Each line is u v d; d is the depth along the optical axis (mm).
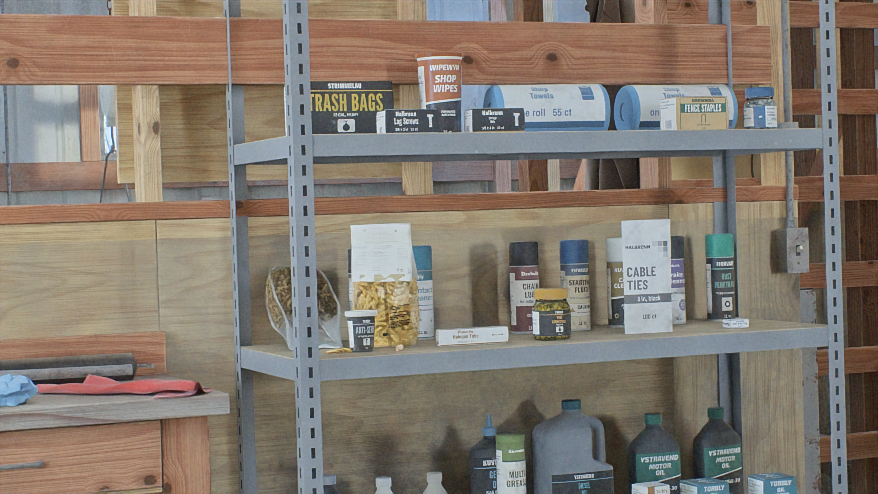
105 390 3197
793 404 4233
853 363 6169
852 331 6281
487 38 3885
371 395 3813
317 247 3764
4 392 3056
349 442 3794
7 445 3053
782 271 4190
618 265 3897
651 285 3703
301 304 3275
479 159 3900
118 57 3568
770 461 4208
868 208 6237
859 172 6222
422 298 3703
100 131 8687
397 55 3803
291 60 3264
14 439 3058
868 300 6239
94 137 8645
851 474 6543
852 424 6302
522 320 3800
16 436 3059
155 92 3636
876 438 6209
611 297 3909
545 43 3940
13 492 3058
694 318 4125
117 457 3128
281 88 3834
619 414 4049
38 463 3037
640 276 3694
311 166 3281
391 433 3832
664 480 3919
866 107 6185
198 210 3654
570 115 3796
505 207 3926
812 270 6101
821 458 6120
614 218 4041
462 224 3894
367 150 3326
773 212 4208
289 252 3739
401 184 9344
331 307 3626
